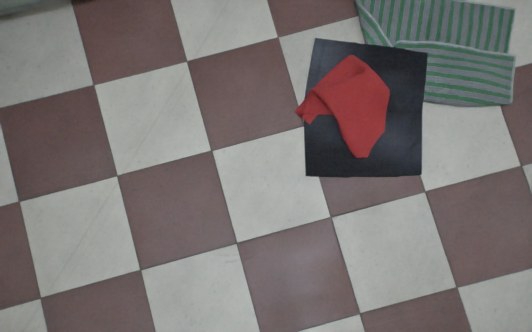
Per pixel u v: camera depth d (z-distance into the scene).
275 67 1.626
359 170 1.584
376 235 1.564
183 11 1.648
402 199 1.577
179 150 1.595
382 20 1.641
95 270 1.552
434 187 1.581
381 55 1.612
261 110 1.610
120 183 1.582
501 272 1.551
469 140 1.598
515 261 1.555
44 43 1.635
